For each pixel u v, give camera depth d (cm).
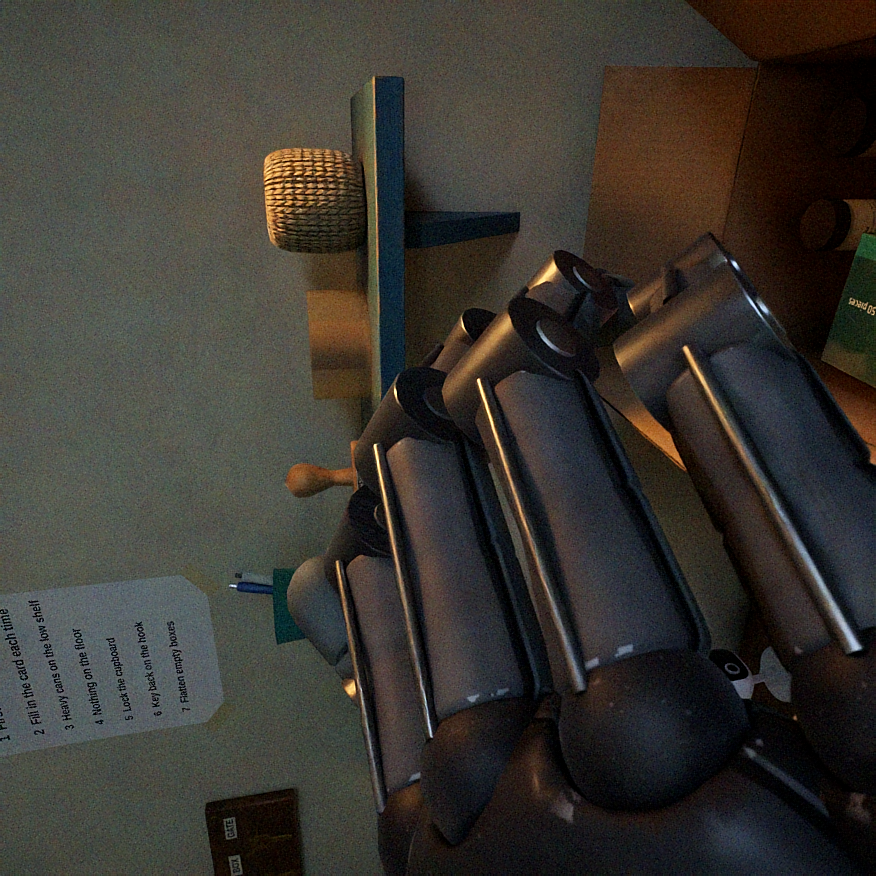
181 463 66.4
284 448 68.1
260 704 80.4
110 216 56.5
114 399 62.5
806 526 6.3
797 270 63.4
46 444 62.8
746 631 91.4
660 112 57.0
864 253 49.9
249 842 86.7
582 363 9.9
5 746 74.7
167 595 71.7
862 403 52.3
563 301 11.7
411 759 10.2
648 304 10.2
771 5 46.0
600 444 8.8
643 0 58.9
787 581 6.3
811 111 57.0
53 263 56.9
